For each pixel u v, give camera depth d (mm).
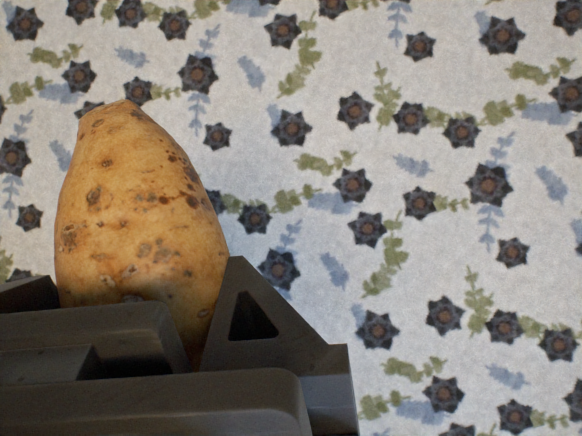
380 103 284
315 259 286
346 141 286
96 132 146
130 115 150
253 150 292
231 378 74
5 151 310
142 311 90
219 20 297
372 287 282
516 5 277
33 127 308
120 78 303
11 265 307
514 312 273
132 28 303
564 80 273
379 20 286
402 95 283
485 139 277
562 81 273
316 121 288
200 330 135
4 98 311
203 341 136
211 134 295
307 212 287
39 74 309
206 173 295
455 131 279
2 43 312
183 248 135
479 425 273
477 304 275
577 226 270
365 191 284
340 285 284
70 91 306
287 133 290
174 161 146
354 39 287
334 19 289
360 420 280
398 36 284
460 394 275
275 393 71
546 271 271
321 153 287
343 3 288
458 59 280
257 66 293
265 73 292
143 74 301
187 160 152
